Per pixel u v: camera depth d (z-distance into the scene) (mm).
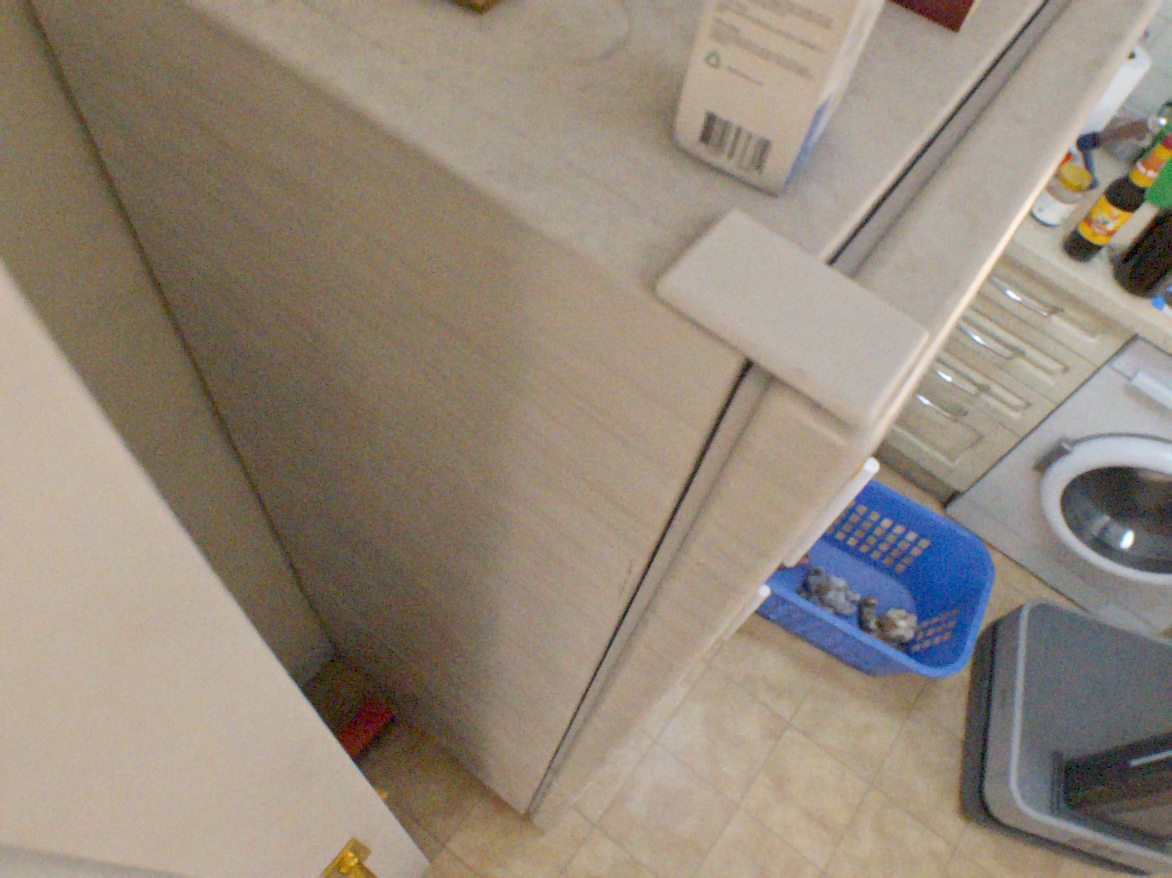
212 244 624
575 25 437
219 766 387
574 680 804
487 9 431
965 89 456
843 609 2041
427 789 1797
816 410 339
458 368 505
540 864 1749
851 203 393
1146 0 541
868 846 1843
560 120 398
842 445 338
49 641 225
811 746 1943
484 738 1373
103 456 201
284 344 673
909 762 1949
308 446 833
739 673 2011
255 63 416
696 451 410
